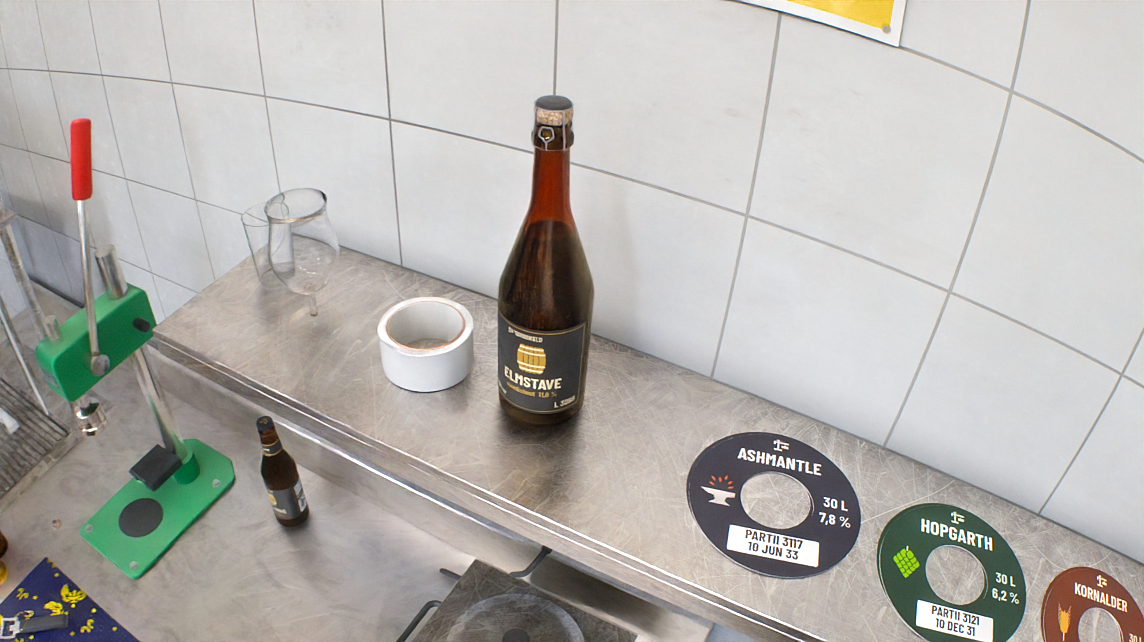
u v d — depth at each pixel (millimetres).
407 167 851
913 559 634
